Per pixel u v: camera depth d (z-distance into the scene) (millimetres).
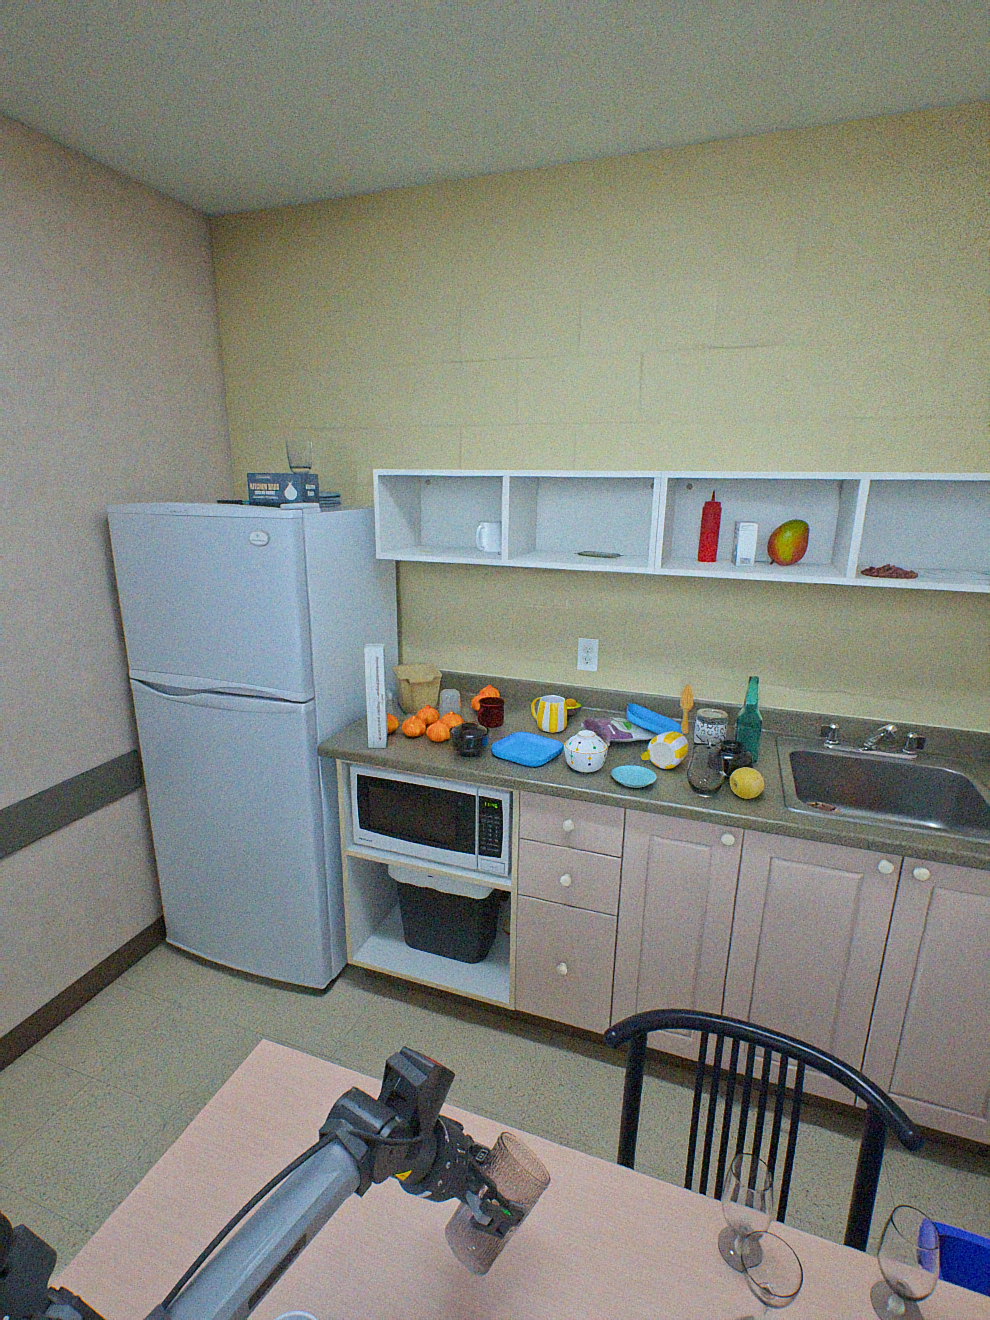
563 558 2044
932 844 1485
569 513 2195
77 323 1961
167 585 1988
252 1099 1080
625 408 2065
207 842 2201
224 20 1351
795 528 1866
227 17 1342
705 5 1296
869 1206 1044
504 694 2430
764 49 1427
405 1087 731
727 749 1779
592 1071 1978
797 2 1286
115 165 1993
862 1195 1045
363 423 2379
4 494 1813
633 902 1796
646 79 1539
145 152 1911
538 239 2032
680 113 1681
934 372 1777
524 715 2264
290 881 2133
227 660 1979
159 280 2213
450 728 1949
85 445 2023
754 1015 1757
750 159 1801
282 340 2408
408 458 2353
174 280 2270
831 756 1959
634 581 2187
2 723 1870
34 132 1793
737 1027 1150
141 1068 1975
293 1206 597
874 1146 1026
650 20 1340
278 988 2287
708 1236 890
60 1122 1809
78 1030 2107
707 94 1597
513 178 2013
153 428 2249
